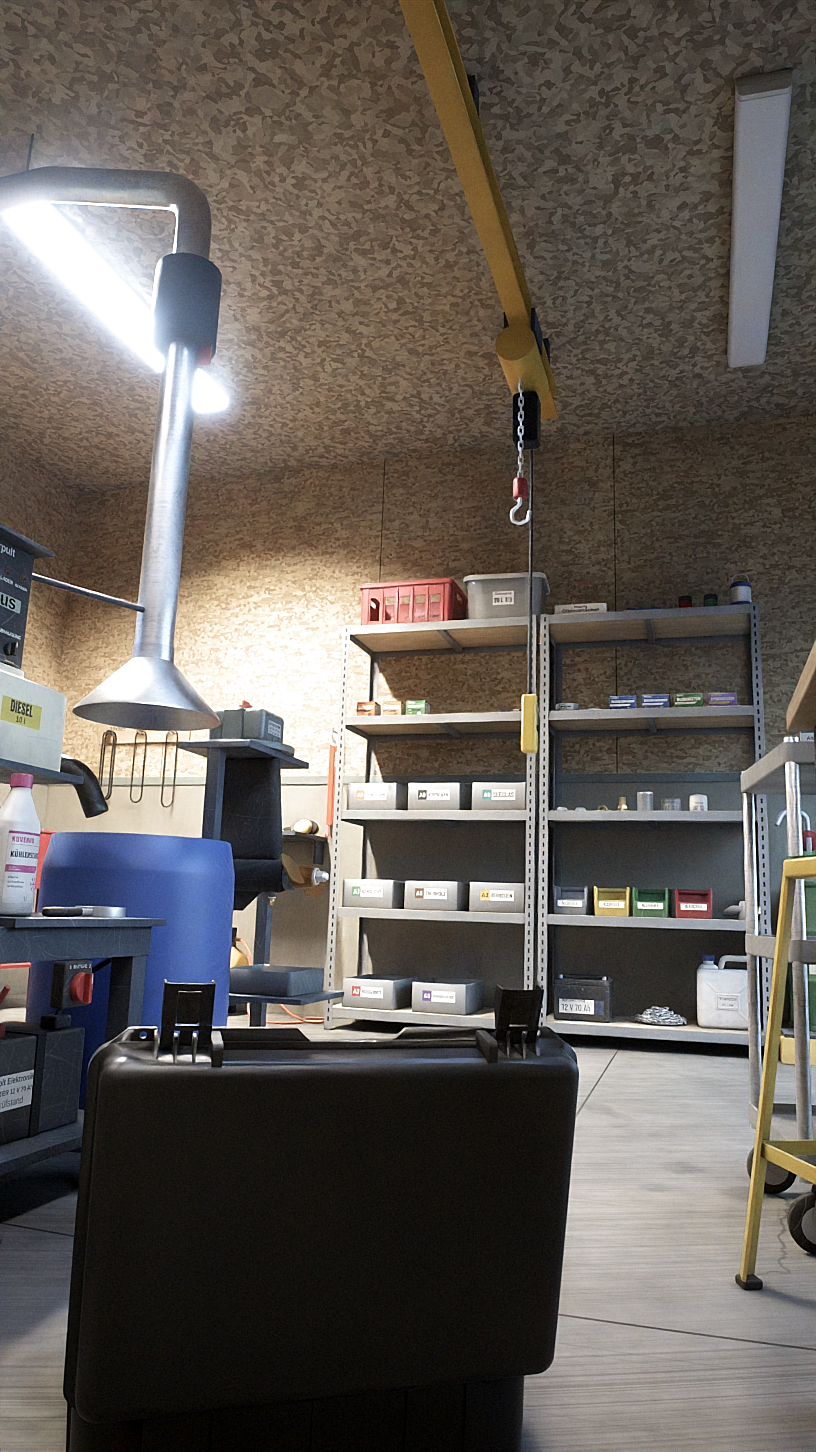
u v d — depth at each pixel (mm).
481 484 5075
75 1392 772
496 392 4553
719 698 4173
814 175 3113
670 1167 2104
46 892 2211
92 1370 760
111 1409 763
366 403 4696
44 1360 1113
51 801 5487
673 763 4503
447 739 4848
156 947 2139
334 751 4986
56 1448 930
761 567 4558
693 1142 2345
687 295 3772
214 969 2247
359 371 4413
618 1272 1469
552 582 4853
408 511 5171
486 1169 861
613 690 4654
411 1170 840
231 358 4337
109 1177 765
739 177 3051
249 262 3670
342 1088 822
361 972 4746
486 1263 861
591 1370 1142
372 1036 4117
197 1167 785
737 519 4636
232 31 2663
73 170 2894
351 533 5248
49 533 5575
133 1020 1906
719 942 4289
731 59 2691
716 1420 1029
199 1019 799
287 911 4929
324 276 3741
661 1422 1023
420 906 4302
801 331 3970
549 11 2568
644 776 4524
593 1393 1085
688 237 3441
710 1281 1438
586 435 4933
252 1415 855
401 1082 838
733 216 3245
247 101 2908
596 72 2759
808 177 3124
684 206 3287
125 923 1847
